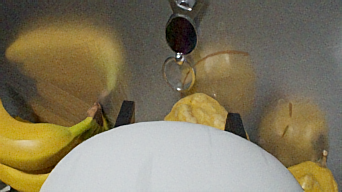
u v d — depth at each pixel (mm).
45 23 220
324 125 175
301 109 175
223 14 159
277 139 198
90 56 223
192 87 200
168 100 218
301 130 185
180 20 166
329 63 150
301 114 178
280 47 157
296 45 152
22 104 318
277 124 190
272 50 160
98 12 193
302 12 141
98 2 188
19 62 269
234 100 192
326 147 185
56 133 210
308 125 180
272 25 151
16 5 222
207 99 178
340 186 201
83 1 192
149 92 221
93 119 239
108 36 202
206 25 167
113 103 247
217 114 164
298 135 189
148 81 214
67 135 216
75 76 246
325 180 168
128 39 197
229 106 197
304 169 180
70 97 268
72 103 273
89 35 209
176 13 165
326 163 193
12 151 195
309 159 197
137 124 53
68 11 203
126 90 230
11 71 286
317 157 193
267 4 146
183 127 51
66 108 283
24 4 217
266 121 192
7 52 268
